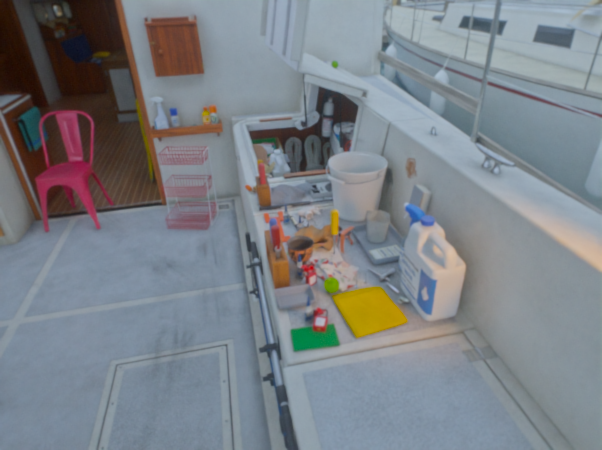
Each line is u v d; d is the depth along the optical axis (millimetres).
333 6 3247
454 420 1010
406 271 1381
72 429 1841
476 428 990
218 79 3323
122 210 3671
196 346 2246
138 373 2097
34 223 3509
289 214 1859
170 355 2206
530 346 1069
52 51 7450
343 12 3284
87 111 6765
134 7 2968
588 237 991
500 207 1180
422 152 1597
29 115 3516
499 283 1180
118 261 2974
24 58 6679
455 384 1099
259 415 1871
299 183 2248
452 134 1686
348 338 1254
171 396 1973
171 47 3017
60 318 2470
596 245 960
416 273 1310
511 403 1047
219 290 2657
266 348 1346
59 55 7502
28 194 3425
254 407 1907
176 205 3726
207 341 2273
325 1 3218
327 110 3427
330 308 1372
